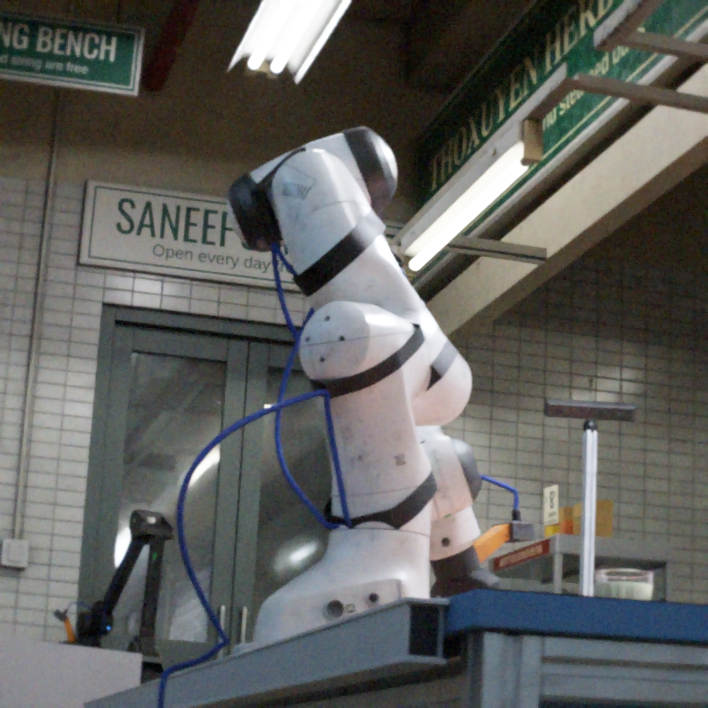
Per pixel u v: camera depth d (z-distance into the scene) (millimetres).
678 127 4130
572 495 6173
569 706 1882
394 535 1872
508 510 6095
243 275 6007
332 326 1869
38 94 5980
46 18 5032
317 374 1880
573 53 4783
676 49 3546
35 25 5018
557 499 4939
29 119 5950
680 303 6470
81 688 3502
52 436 5722
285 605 1827
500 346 6230
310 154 2069
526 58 5173
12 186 5879
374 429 1887
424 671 1265
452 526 2197
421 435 2157
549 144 4897
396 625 1177
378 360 1871
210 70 6174
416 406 1957
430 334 1978
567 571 5078
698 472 6330
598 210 4582
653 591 6173
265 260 6041
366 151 2149
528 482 6139
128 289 5908
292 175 2056
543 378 6246
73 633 5262
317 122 6239
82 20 5061
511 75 5295
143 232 5945
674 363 6405
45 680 3454
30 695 3426
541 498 6138
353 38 6356
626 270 6439
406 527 1879
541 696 1127
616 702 1167
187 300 5955
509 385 6204
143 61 6113
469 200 4345
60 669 3480
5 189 5870
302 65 5336
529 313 6290
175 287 5955
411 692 1258
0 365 5728
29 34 5006
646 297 6436
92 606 5202
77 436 5745
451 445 2119
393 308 2002
